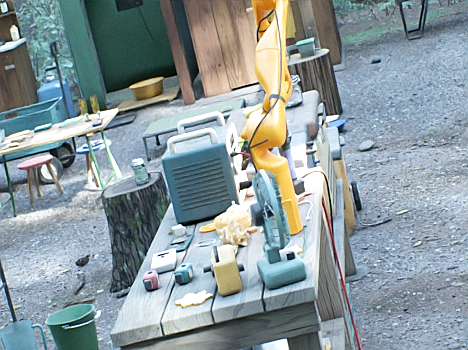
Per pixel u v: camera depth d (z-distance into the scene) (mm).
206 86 12193
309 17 10324
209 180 4339
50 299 7219
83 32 12397
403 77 10669
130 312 3647
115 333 3513
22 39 12552
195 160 4330
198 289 3682
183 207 4366
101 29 13427
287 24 10273
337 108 9853
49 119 10242
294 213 3932
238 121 5906
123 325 3552
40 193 9883
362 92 10543
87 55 12439
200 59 12146
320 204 4282
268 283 3492
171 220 4520
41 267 7953
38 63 15362
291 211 3929
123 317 3620
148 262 4088
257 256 3835
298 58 9883
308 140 5242
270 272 3487
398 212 7020
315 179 4530
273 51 3967
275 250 3531
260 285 3567
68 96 12387
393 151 8368
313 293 3449
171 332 3503
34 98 12572
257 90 11871
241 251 3929
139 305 3686
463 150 7921
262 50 3975
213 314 3484
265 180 3467
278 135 3879
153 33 13391
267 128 3877
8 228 9214
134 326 3519
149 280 3769
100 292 7089
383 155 8324
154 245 4263
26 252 8394
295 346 3550
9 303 6721
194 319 3490
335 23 12610
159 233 4394
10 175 11194
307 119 5533
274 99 3910
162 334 3510
